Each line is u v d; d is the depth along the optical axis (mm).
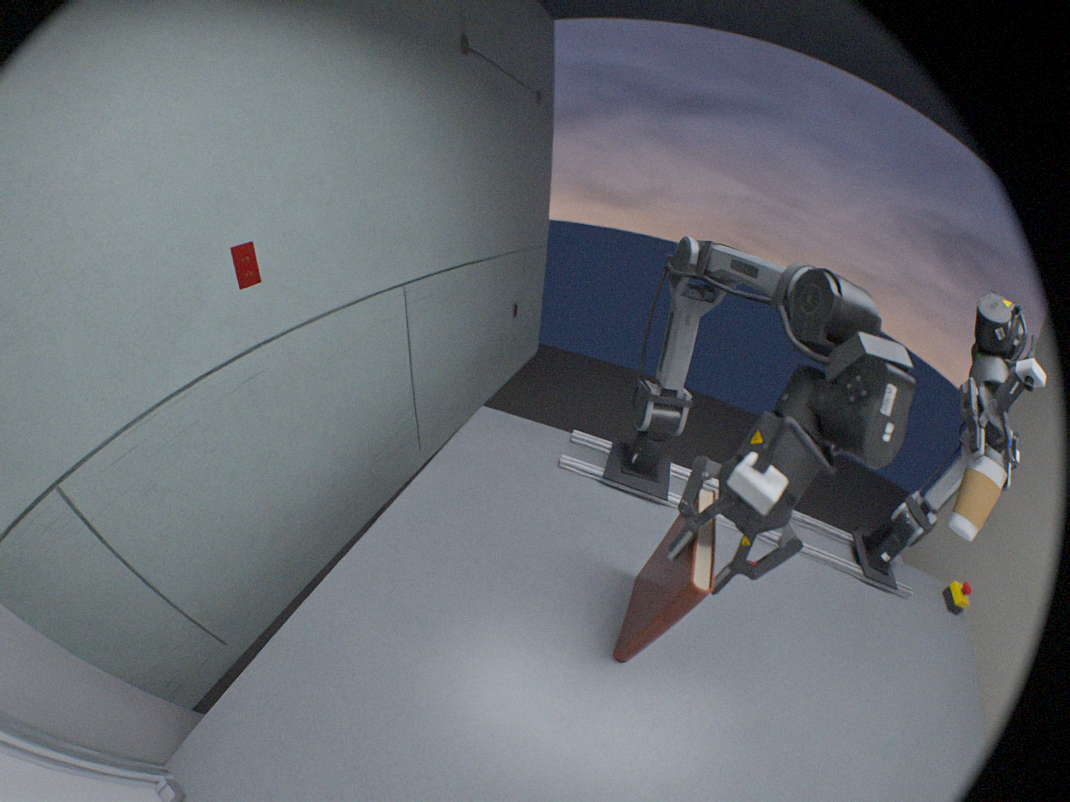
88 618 466
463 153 1091
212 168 446
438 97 828
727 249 290
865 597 362
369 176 809
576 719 337
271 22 290
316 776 277
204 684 841
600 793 260
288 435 962
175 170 381
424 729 336
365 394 1211
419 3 492
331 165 688
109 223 325
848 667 281
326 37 414
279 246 693
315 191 695
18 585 296
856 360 131
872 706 208
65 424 384
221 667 908
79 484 435
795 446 191
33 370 294
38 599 341
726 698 319
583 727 328
